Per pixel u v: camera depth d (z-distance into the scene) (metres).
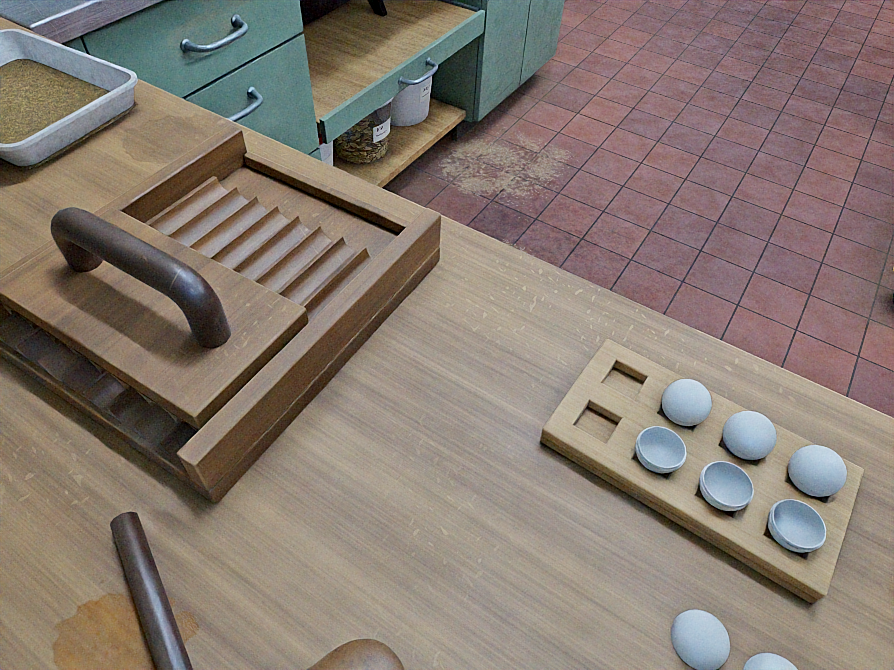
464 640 0.342
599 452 0.400
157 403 0.385
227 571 0.363
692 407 0.401
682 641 0.338
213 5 1.020
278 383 0.389
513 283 0.518
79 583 0.356
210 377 0.376
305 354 0.402
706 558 0.375
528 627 0.348
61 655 0.332
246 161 0.576
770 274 1.758
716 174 2.053
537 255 1.782
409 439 0.422
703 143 2.167
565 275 0.526
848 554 0.379
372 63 1.563
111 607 0.348
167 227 0.521
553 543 0.378
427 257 0.505
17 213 0.557
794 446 0.407
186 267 0.368
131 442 0.402
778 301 1.692
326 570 0.364
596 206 1.930
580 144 2.143
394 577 0.363
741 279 1.742
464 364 0.463
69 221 0.388
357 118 1.472
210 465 0.362
